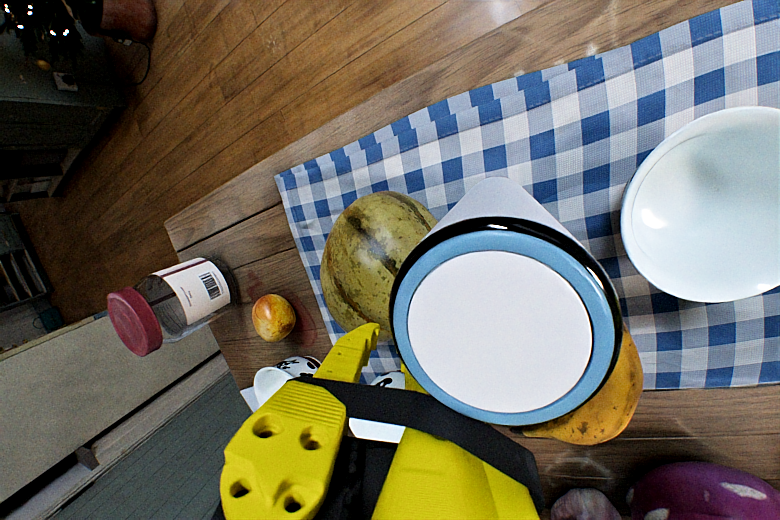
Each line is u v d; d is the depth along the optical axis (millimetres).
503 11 840
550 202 179
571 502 218
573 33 150
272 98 1248
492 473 59
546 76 160
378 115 207
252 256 305
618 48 143
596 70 149
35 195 2235
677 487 159
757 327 152
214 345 1608
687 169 139
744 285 114
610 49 146
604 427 176
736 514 134
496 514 51
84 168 2097
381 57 1021
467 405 61
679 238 148
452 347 59
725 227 134
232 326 359
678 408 185
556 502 231
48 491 912
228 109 1362
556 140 167
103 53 1571
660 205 149
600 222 171
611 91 149
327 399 64
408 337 62
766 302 147
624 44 143
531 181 179
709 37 125
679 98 138
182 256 357
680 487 158
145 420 1149
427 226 158
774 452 167
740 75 125
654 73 139
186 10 1286
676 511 153
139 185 1848
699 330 165
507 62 167
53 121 1455
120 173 1903
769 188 115
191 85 1410
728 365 164
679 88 137
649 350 180
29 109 1287
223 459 817
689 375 175
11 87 1177
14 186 1908
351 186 229
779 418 160
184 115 1491
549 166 173
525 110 168
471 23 883
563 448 229
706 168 135
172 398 1264
